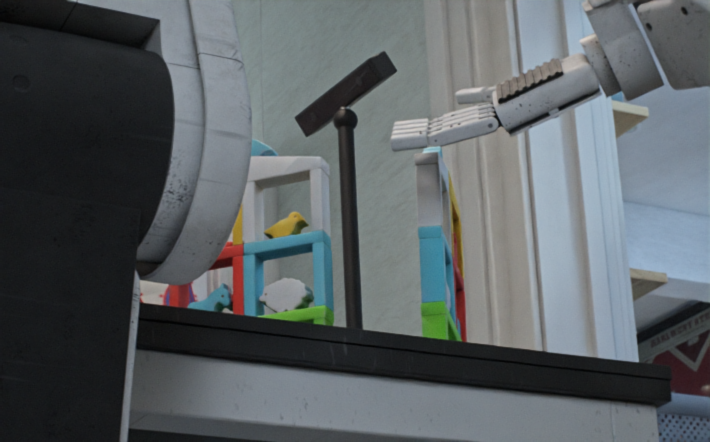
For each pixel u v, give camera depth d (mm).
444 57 2810
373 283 3058
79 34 1128
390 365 1328
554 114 1391
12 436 1017
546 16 2767
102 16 1113
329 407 1302
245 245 1474
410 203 2977
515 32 2733
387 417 1323
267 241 1468
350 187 1944
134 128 1059
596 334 2576
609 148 2731
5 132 1021
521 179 2636
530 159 2652
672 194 5363
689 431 2759
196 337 1260
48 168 1036
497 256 2634
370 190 3117
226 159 1074
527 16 2748
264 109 3595
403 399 1335
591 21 1381
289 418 1284
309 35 3445
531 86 1390
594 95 1386
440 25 2835
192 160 1076
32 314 1031
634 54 1379
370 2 3221
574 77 1384
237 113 1083
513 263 2622
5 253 1028
